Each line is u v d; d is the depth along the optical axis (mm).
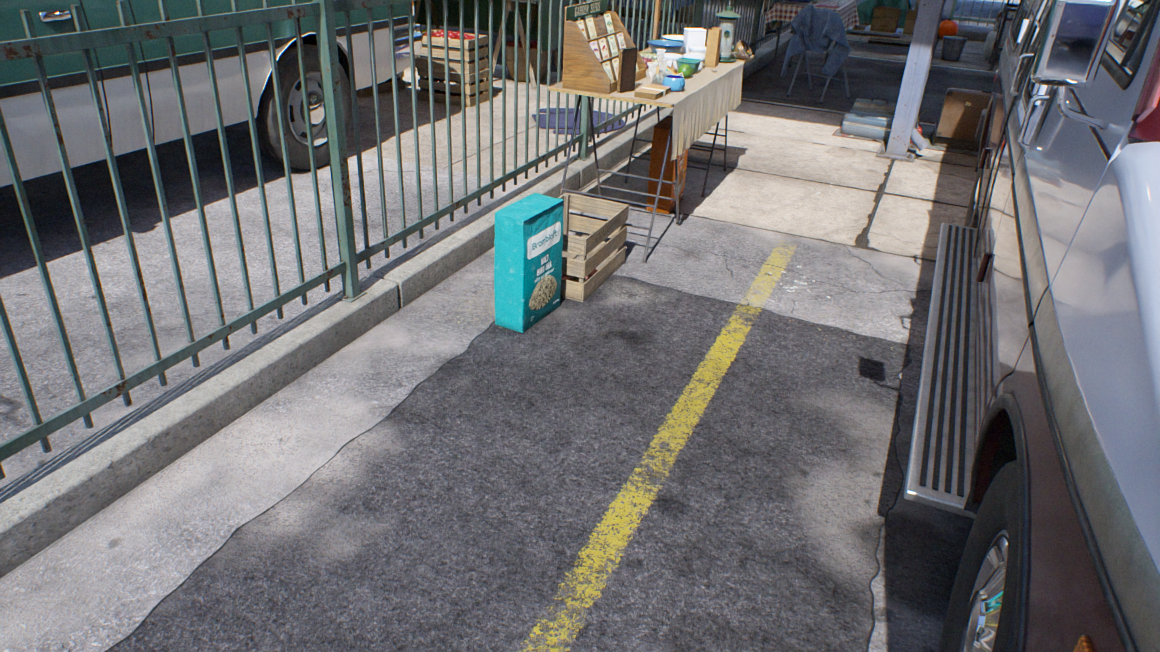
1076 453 1050
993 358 1851
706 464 2536
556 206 3214
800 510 2362
